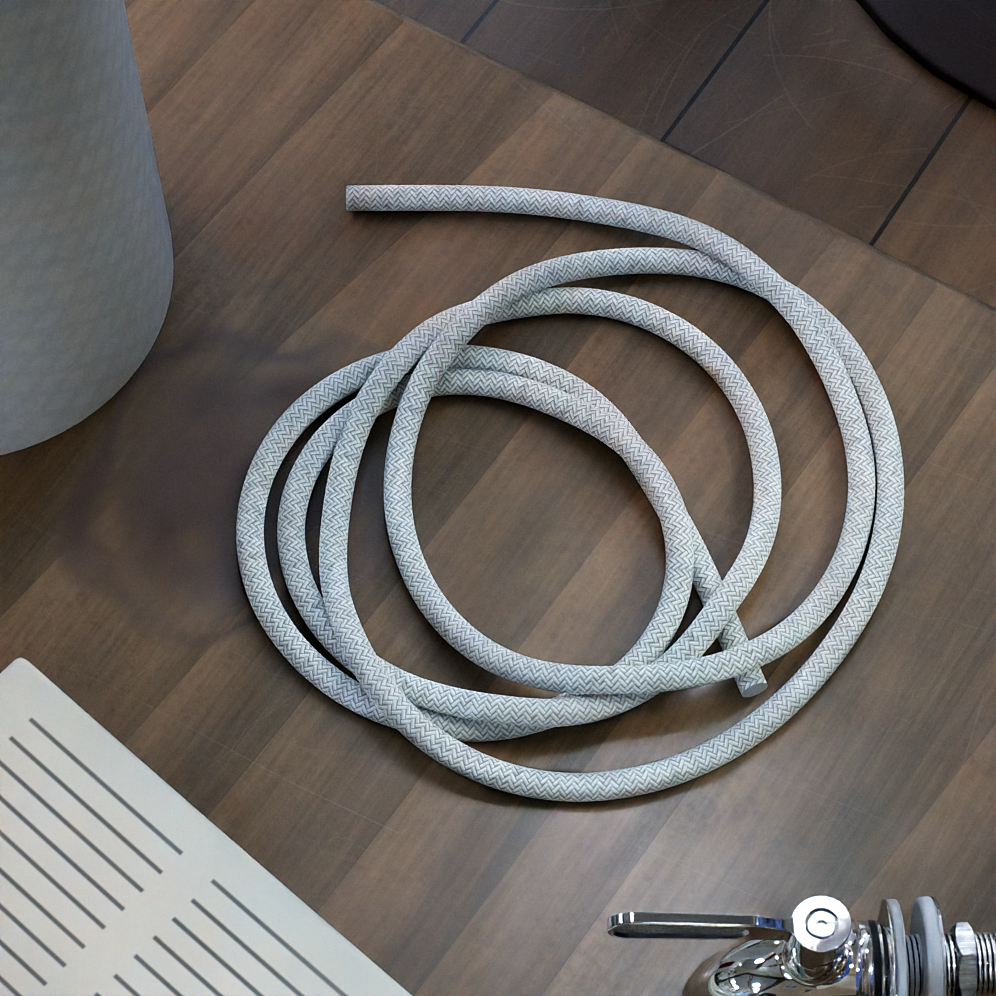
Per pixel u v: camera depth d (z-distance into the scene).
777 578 0.805
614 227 0.863
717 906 0.759
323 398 0.827
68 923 0.752
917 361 0.838
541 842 0.769
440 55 0.895
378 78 0.891
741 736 0.774
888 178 1.762
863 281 0.852
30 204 0.738
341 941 0.749
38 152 0.725
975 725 0.783
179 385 0.839
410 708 0.773
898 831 0.768
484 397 0.835
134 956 0.748
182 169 0.876
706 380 0.837
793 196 1.756
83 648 0.799
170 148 0.880
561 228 0.863
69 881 0.758
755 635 0.797
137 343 0.832
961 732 0.782
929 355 0.839
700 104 1.791
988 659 0.792
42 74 0.704
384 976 0.745
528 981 0.750
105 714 0.789
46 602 0.806
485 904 0.761
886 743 0.781
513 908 0.760
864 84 1.796
